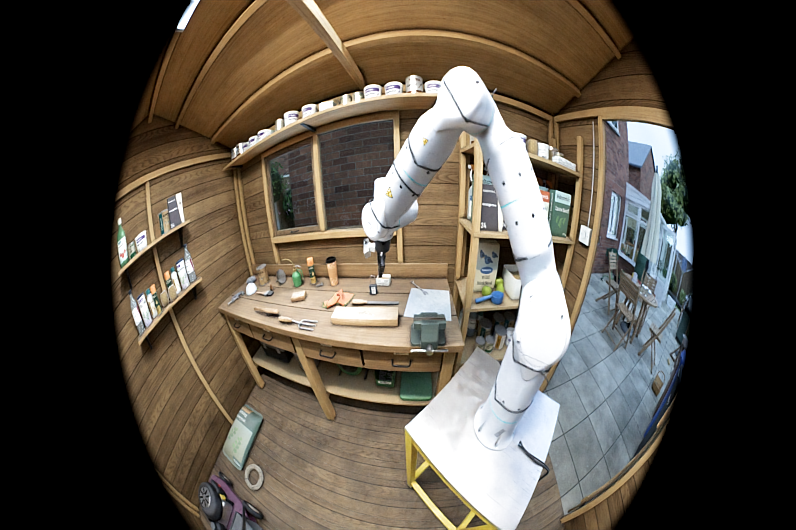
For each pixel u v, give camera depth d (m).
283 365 1.293
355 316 0.885
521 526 0.374
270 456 0.792
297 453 0.903
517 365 0.292
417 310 0.977
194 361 0.566
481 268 1.029
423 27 0.502
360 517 0.620
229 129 0.739
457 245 1.162
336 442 1.058
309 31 0.426
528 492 0.215
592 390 0.877
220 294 0.985
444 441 0.419
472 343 1.244
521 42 0.415
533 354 0.248
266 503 0.467
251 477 0.564
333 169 2.050
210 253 0.868
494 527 0.187
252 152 0.912
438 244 1.236
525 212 0.276
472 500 0.260
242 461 0.601
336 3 0.338
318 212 1.188
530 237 0.281
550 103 0.686
